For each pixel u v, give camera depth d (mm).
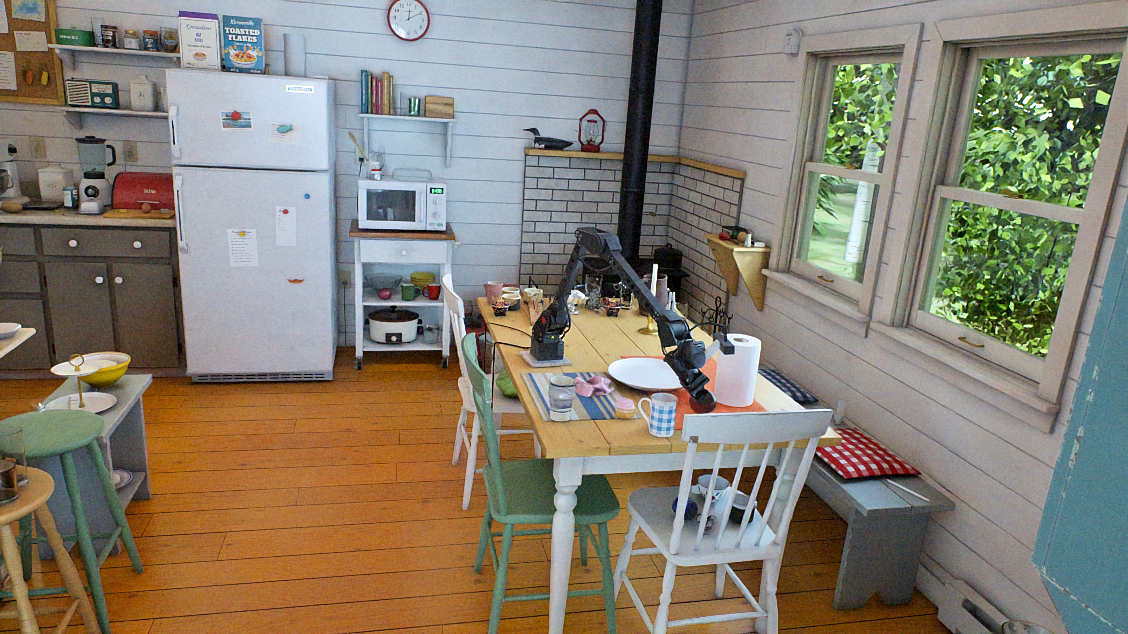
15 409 3850
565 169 5086
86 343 4168
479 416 2325
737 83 4377
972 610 2596
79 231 4004
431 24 4674
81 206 4069
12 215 3916
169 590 2589
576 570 2855
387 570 2777
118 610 2476
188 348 4173
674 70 5088
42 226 3976
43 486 1991
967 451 2662
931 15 2835
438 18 4673
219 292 4127
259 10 4446
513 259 5208
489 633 2408
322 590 2643
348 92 4678
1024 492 2426
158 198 4317
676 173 5232
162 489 3209
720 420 1984
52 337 4138
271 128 3954
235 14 4425
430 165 4909
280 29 4498
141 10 4315
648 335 3166
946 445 2761
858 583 2713
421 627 2496
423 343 4839
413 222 4537
